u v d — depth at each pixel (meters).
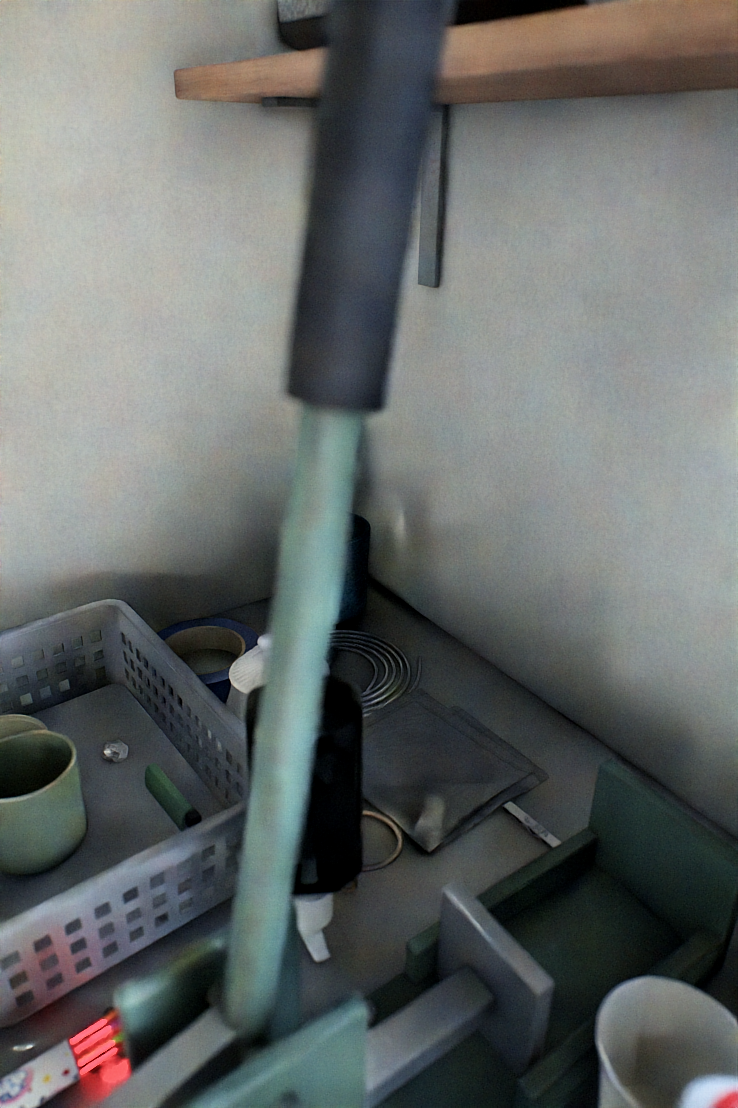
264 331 0.781
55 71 0.602
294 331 0.216
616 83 0.413
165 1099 0.296
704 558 0.552
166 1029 0.328
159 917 0.513
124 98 0.635
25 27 0.582
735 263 0.483
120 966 0.489
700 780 0.605
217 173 0.697
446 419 0.747
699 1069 0.405
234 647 0.782
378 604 0.874
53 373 0.683
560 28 0.326
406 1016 0.410
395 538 0.872
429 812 0.595
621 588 0.621
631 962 0.487
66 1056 0.421
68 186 0.635
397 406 0.807
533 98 0.547
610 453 0.597
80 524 0.749
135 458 0.754
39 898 0.528
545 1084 0.399
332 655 0.775
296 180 0.741
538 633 0.715
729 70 0.344
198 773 0.628
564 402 0.622
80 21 0.599
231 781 0.629
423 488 0.805
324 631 0.249
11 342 0.655
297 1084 0.300
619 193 0.537
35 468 0.705
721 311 0.498
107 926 0.510
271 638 0.254
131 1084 0.302
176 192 0.684
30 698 0.720
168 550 0.813
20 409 0.679
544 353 0.626
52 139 0.617
